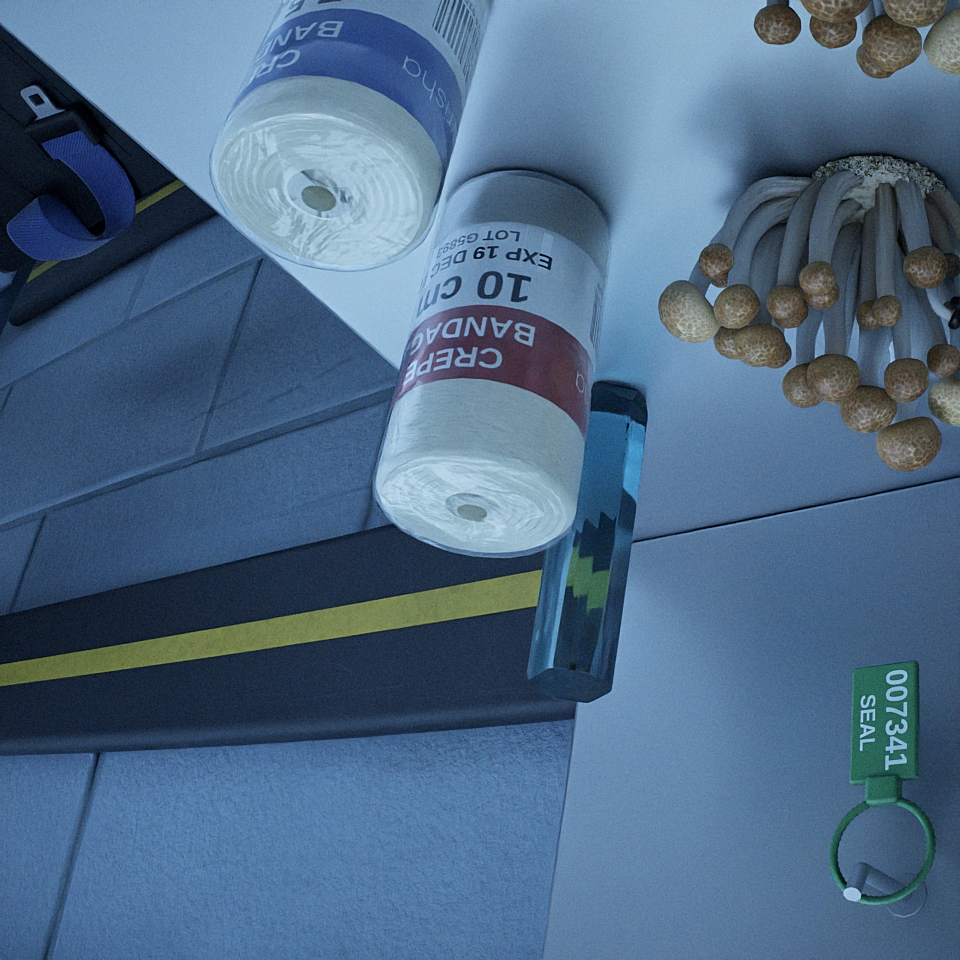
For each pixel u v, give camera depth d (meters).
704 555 0.478
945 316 0.276
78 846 0.725
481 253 0.306
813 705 0.411
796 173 0.307
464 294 0.299
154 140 0.333
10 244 0.964
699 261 0.282
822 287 0.266
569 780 0.461
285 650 0.649
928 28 0.255
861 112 0.283
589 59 0.285
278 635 0.659
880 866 0.362
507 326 0.291
